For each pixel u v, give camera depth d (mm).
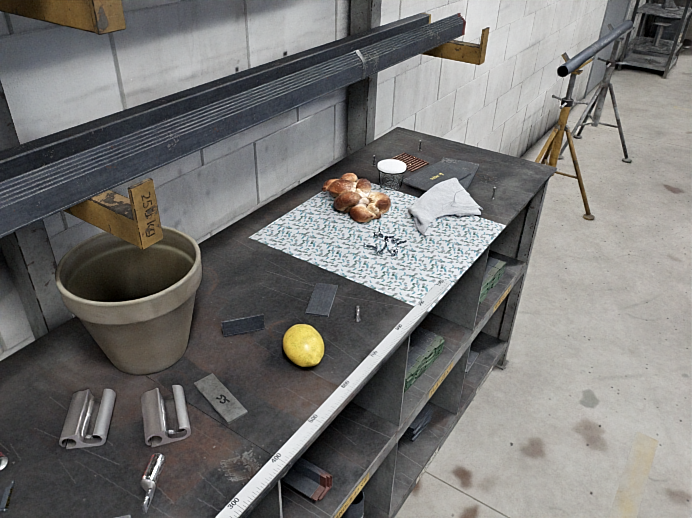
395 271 1389
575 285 2856
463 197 1670
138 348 1021
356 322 1231
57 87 1134
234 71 1518
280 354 1146
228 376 1094
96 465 926
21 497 876
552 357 2428
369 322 1232
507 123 3613
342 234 1524
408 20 1757
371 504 1695
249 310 1258
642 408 2204
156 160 949
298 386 1076
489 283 1898
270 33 1583
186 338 1110
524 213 2018
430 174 1800
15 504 866
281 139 1779
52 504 867
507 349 2342
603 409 2196
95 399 1026
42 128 1137
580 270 2965
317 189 1736
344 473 1340
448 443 2053
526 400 2227
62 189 825
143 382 1077
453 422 1954
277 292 1313
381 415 1475
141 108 1079
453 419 1965
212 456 945
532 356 2431
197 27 1369
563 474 1955
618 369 2376
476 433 2092
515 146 3933
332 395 1058
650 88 5541
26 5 734
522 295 2781
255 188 1753
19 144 1017
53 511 858
